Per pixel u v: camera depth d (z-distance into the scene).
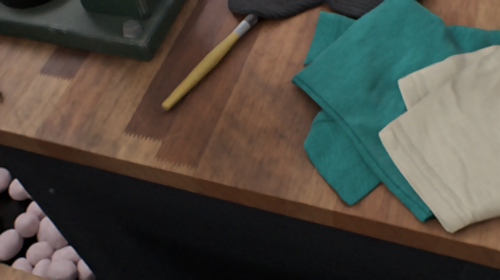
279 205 0.488
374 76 0.520
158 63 0.586
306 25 0.595
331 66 0.527
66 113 0.559
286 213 0.496
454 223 0.436
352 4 0.590
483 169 0.463
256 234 0.626
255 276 0.729
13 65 0.608
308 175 0.486
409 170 0.469
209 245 0.697
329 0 0.599
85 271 1.327
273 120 0.526
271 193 0.480
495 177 0.457
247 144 0.513
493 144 0.476
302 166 0.492
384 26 0.546
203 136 0.523
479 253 0.442
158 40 0.591
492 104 0.495
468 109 0.496
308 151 0.494
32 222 1.395
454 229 0.436
